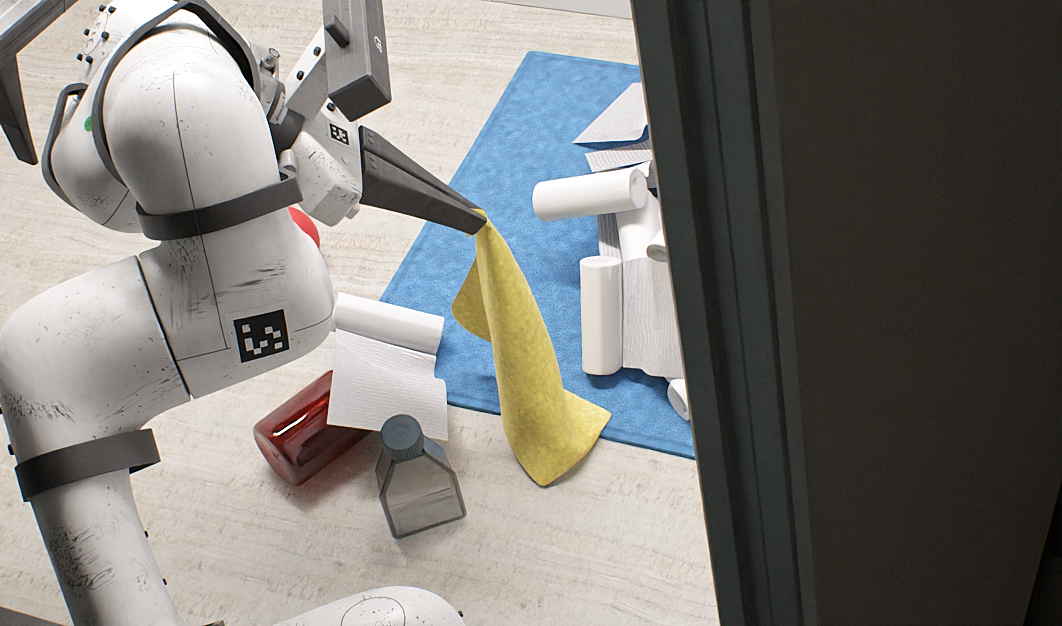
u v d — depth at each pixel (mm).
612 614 1270
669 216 495
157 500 1406
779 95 450
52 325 923
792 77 457
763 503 570
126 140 916
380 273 1538
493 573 1310
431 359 1443
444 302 1497
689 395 547
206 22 1044
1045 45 849
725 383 543
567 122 1625
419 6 1782
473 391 1426
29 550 1393
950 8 627
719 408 546
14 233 1647
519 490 1357
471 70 1702
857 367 589
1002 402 927
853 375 585
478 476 1373
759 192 476
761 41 439
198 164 909
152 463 967
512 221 1549
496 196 1573
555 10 1744
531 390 1325
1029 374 1010
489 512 1348
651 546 1304
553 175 1580
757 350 520
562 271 1499
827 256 525
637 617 1265
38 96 1781
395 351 1436
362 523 1360
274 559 1350
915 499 736
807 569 586
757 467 559
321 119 1195
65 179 1050
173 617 929
